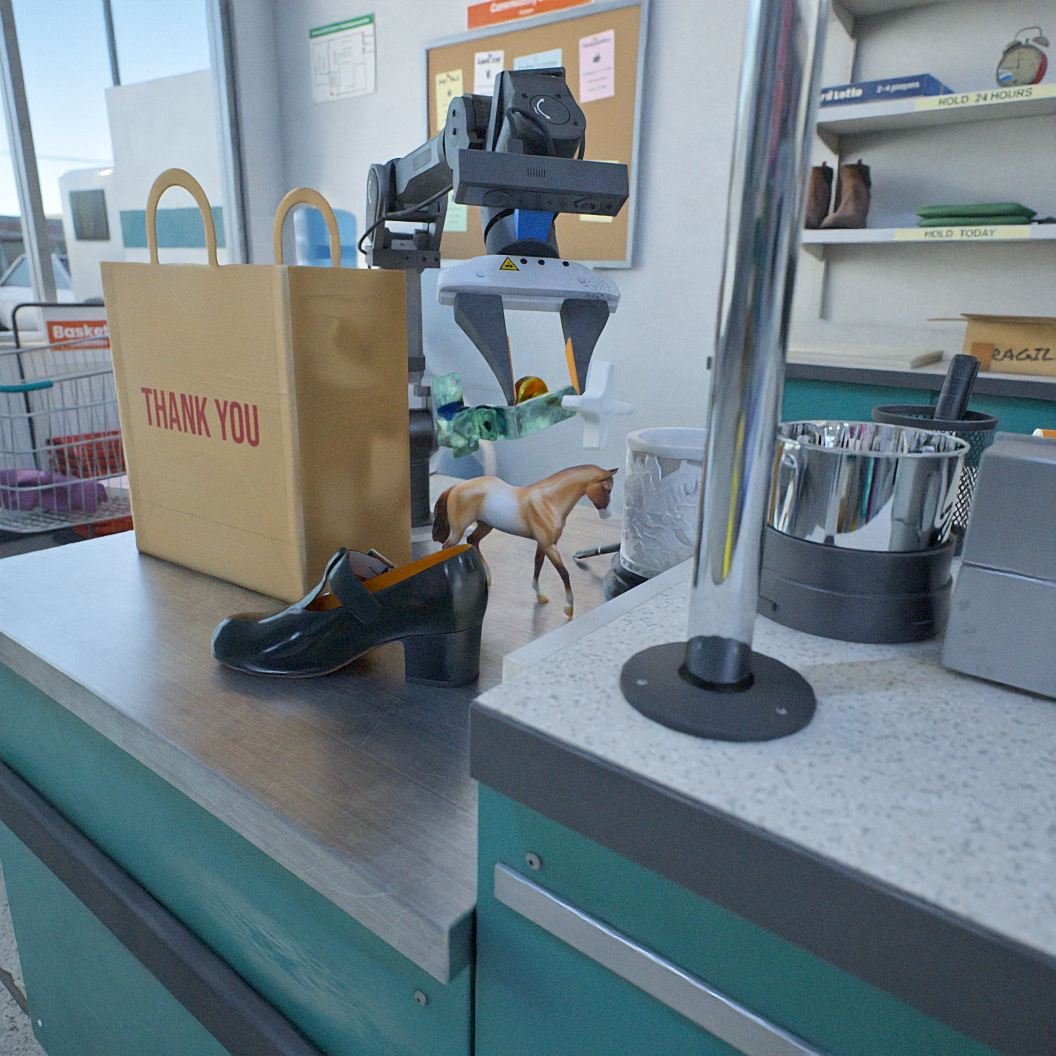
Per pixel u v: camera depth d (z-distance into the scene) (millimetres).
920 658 413
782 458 442
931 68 2207
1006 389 1826
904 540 417
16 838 929
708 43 2558
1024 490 357
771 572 451
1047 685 369
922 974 252
